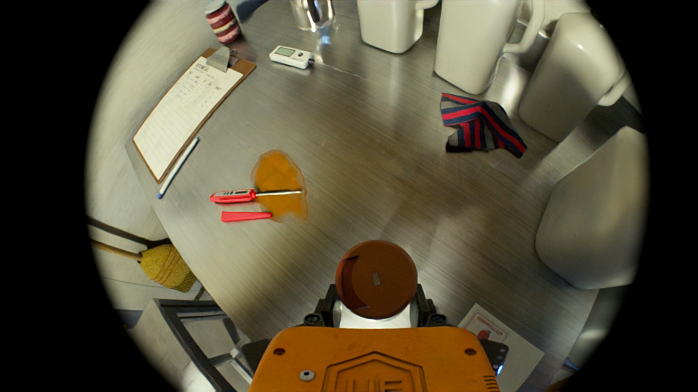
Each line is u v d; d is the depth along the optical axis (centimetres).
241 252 34.0
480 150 36.9
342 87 43.1
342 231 34.2
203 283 32.5
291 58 44.9
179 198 38.0
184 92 47.7
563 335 25.3
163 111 46.6
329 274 32.2
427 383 7.4
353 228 34.2
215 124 43.1
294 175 37.6
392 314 15.6
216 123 43.1
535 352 25.1
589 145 35.7
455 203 34.3
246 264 33.3
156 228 71.6
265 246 34.1
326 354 9.3
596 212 31.3
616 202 31.3
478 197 34.3
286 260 33.2
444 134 38.3
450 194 34.8
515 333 26.8
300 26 50.2
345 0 54.8
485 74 42.4
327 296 16.5
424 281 31.0
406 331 10.9
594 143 35.8
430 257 32.0
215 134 42.2
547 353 24.8
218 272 33.0
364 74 43.9
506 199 33.8
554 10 29.8
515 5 35.1
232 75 47.3
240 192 36.2
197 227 35.8
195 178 39.2
